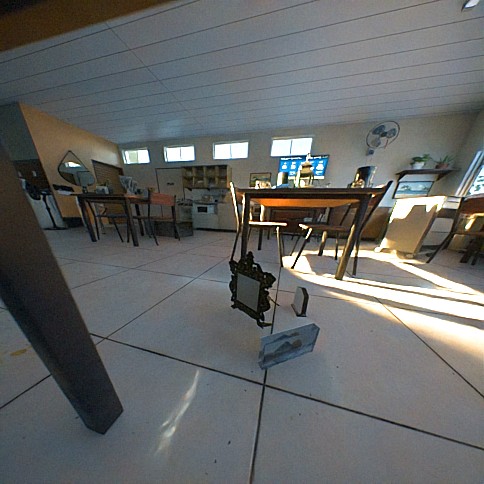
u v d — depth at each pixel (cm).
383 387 37.5
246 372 39.8
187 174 364.0
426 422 31.3
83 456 25.2
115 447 26.3
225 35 151.3
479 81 189.1
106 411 27.4
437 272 127.3
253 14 134.7
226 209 341.0
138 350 44.9
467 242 210.5
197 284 88.4
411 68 176.5
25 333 18.8
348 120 273.2
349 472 24.7
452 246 246.9
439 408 33.7
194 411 31.5
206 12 134.6
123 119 297.0
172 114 276.0
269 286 48.1
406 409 33.3
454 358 46.4
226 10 132.8
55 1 10.8
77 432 27.9
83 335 22.1
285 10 131.3
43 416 29.9
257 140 327.1
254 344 48.6
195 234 302.4
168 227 252.4
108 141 389.1
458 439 29.0
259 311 54.2
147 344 47.0
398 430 29.9
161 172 406.0
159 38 156.2
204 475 23.9
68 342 20.6
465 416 32.5
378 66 175.7
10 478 22.9
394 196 301.7
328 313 66.1
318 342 50.4
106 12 11.3
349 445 27.6
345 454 26.6
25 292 16.4
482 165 232.4
